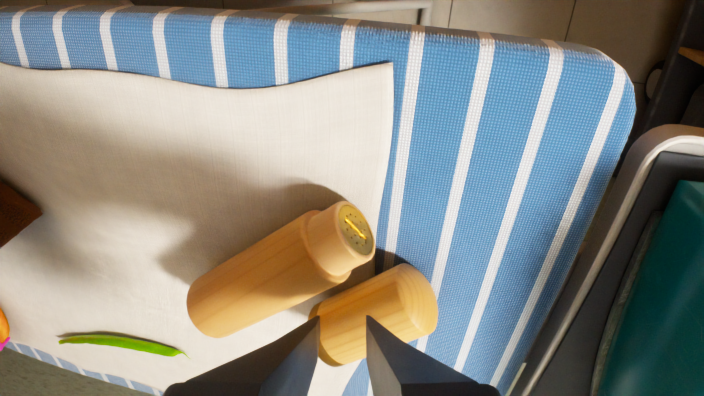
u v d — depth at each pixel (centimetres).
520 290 23.1
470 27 98.2
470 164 19.2
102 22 17.8
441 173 19.6
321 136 19.2
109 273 27.2
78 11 18.1
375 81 17.4
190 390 10.0
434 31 17.2
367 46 16.9
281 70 17.9
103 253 26.1
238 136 19.8
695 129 18.0
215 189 21.8
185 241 24.3
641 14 90.6
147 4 104.5
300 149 19.7
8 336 35.9
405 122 18.5
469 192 20.0
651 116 86.1
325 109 18.5
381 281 21.1
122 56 18.4
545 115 17.5
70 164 22.4
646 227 21.0
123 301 28.8
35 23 18.1
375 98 17.7
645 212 20.9
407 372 11.3
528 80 16.8
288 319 26.9
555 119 17.5
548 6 93.1
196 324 21.6
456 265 22.7
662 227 19.8
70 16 17.9
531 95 17.1
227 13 18.0
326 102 18.3
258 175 21.0
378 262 23.3
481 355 26.7
